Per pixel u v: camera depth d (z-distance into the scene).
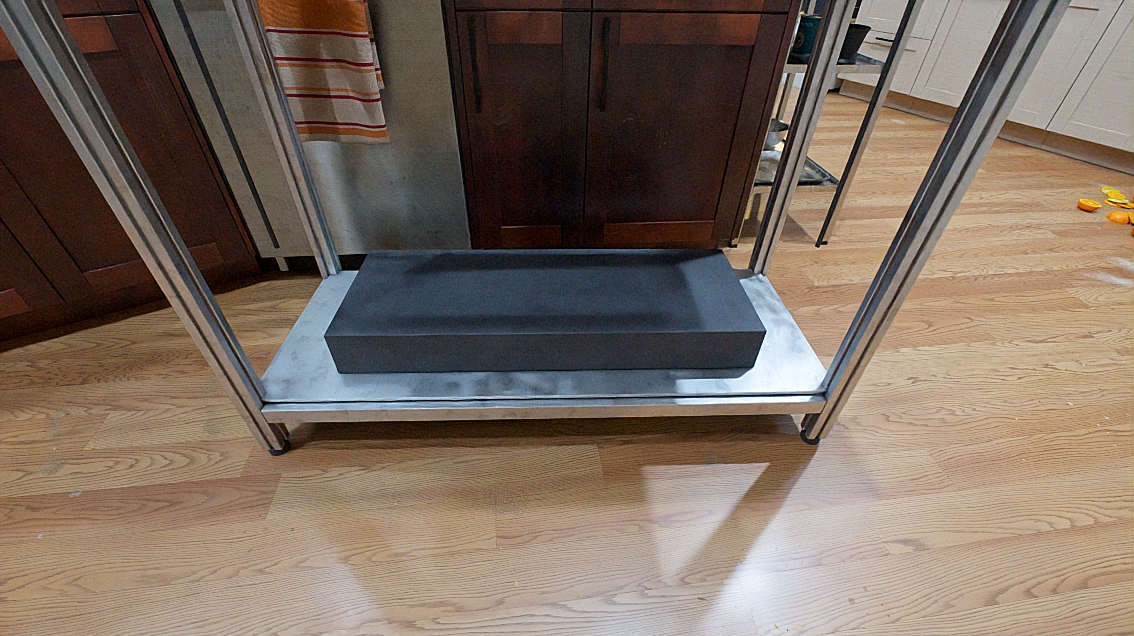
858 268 1.568
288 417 0.903
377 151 1.205
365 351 0.917
